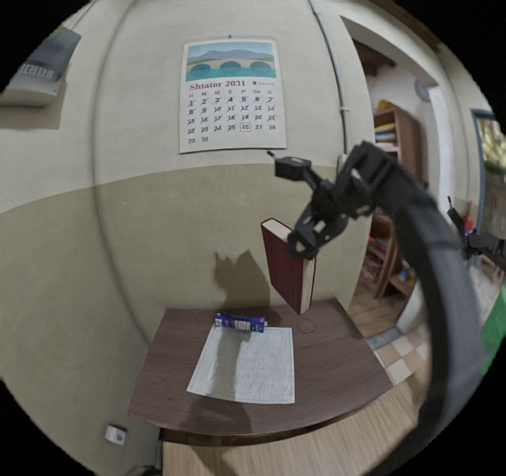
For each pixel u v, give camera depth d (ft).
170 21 0.757
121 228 1.656
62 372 0.560
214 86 1.215
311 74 1.172
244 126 1.373
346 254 1.885
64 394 0.414
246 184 1.576
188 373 1.183
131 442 0.707
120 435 0.619
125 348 1.696
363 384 0.858
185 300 2.006
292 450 0.511
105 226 1.634
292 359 1.305
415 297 2.922
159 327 1.698
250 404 0.912
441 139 1.573
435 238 0.183
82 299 1.190
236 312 1.989
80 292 1.182
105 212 1.579
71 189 1.105
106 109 1.169
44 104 0.386
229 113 1.324
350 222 1.746
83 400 0.589
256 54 1.081
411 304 3.026
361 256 1.913
